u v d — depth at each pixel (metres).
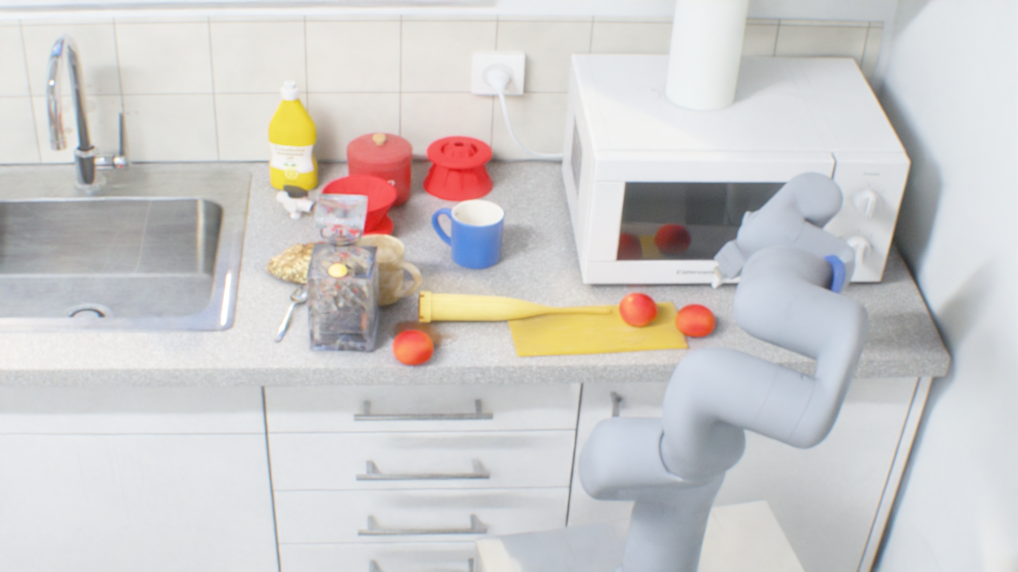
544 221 2.625
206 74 2.620
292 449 2.444
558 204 2.670
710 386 1.643
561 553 2.167
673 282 2.469
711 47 2.362
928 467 2.515
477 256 2.480
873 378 2.431
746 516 2.243
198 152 2.724
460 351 2.326
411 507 2.551
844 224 2.415
